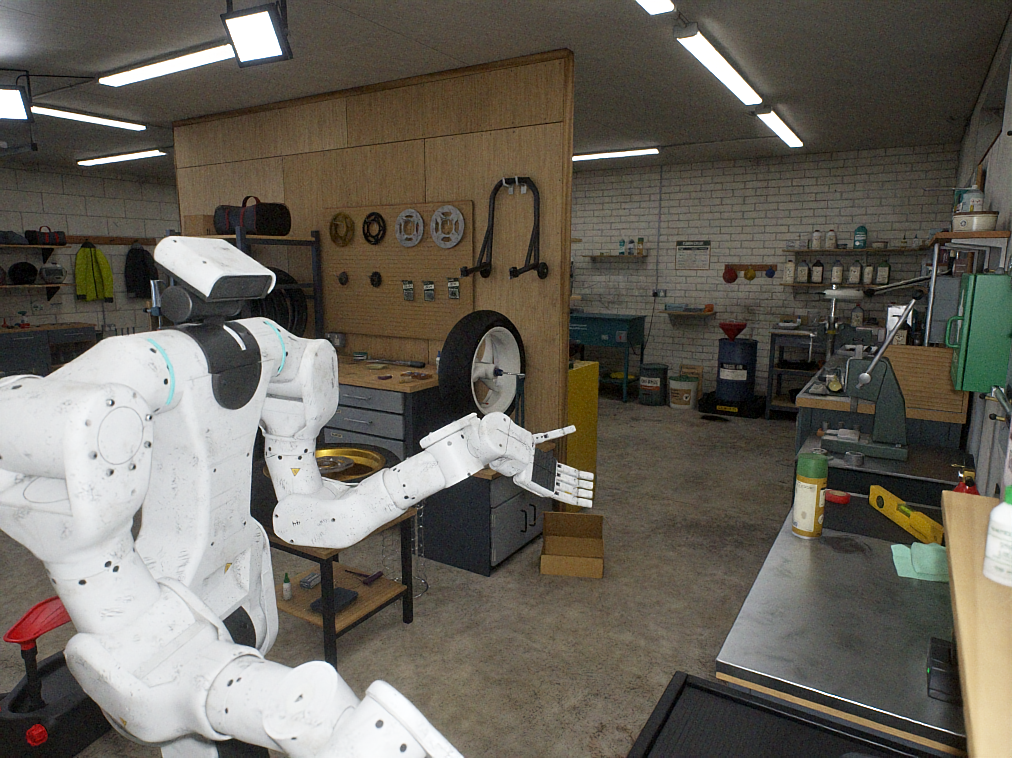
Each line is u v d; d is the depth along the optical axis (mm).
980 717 382
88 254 7592
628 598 2948
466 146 3621
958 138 5560
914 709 945
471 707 2223
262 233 3958
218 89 4041
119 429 679
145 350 752
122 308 8081
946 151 5787
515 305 3604
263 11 2464
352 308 4230
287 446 1118
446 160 3704
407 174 3863
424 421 3506
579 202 7680
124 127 4932
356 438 3563
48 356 6989
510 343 3452
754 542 3542
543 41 3149
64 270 7242
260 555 1032
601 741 2067
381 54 3351
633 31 3008
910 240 6022
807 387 3178
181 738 950
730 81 3640
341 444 2808
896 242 6080
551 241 3432
